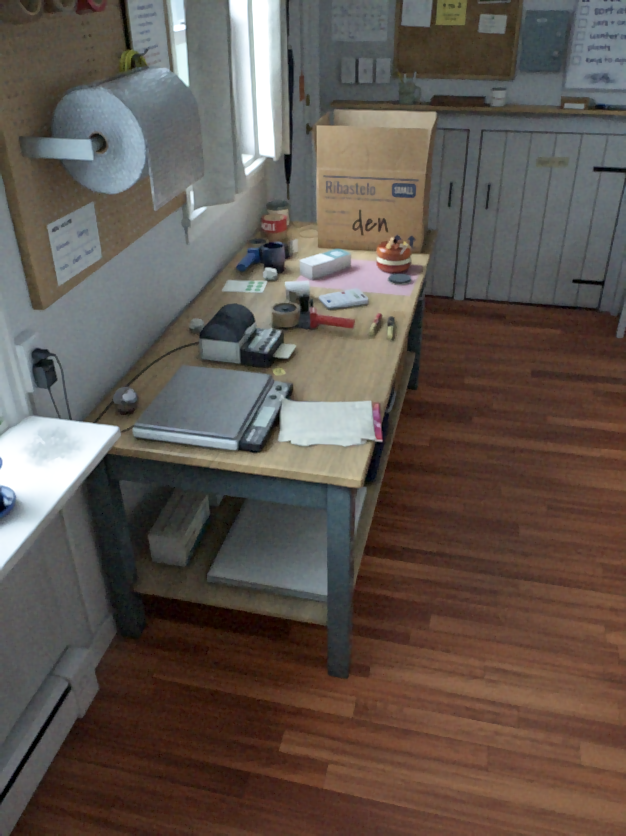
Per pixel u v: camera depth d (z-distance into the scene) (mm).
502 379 3523
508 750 1898
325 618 2021
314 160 4003
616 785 1815
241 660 2152
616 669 2105
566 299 4175
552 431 3140
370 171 2747
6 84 1473
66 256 1702
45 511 1362
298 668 2125
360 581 2413
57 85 1593
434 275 4286
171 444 1789
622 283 4004
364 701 2028
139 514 2328
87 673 1962
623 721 1964
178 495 2311
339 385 2019
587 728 1948
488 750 1899
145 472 1866
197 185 2316
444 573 2438
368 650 2175
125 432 1837
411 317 2392
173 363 2141
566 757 1880
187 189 2352
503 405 3323
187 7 2057
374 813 1765
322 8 3692
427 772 1851
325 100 3918
